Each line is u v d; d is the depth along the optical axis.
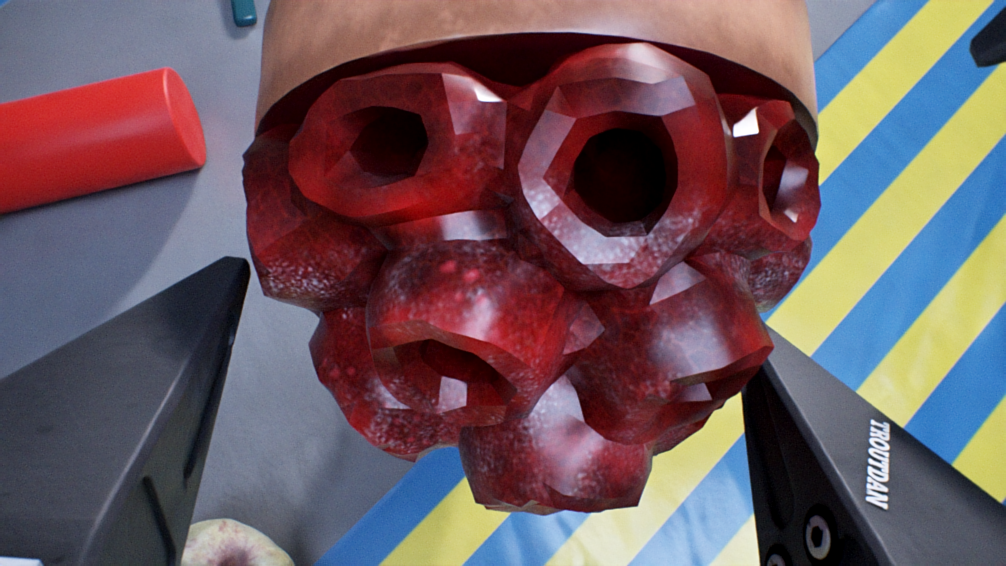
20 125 0.379
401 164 0.105
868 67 0.463
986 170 0.443
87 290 0.411
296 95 0.105
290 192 0.104
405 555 0.372
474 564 0.372
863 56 0.466
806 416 0.104
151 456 0.081
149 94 0.386
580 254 0.088
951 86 0.460
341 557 0.372
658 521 0.379
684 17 0.093
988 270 0.423
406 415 0.117
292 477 0.382
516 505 0.110
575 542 0.375
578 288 0.095
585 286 0.094
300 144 0.096
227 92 0.449
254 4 0.464
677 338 0.096
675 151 0.084
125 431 0.081
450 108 0.086
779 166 0.110
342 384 0.118
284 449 0.387
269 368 0.399
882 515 0.089
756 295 0.132
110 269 0.415
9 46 0.458
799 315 0.413
